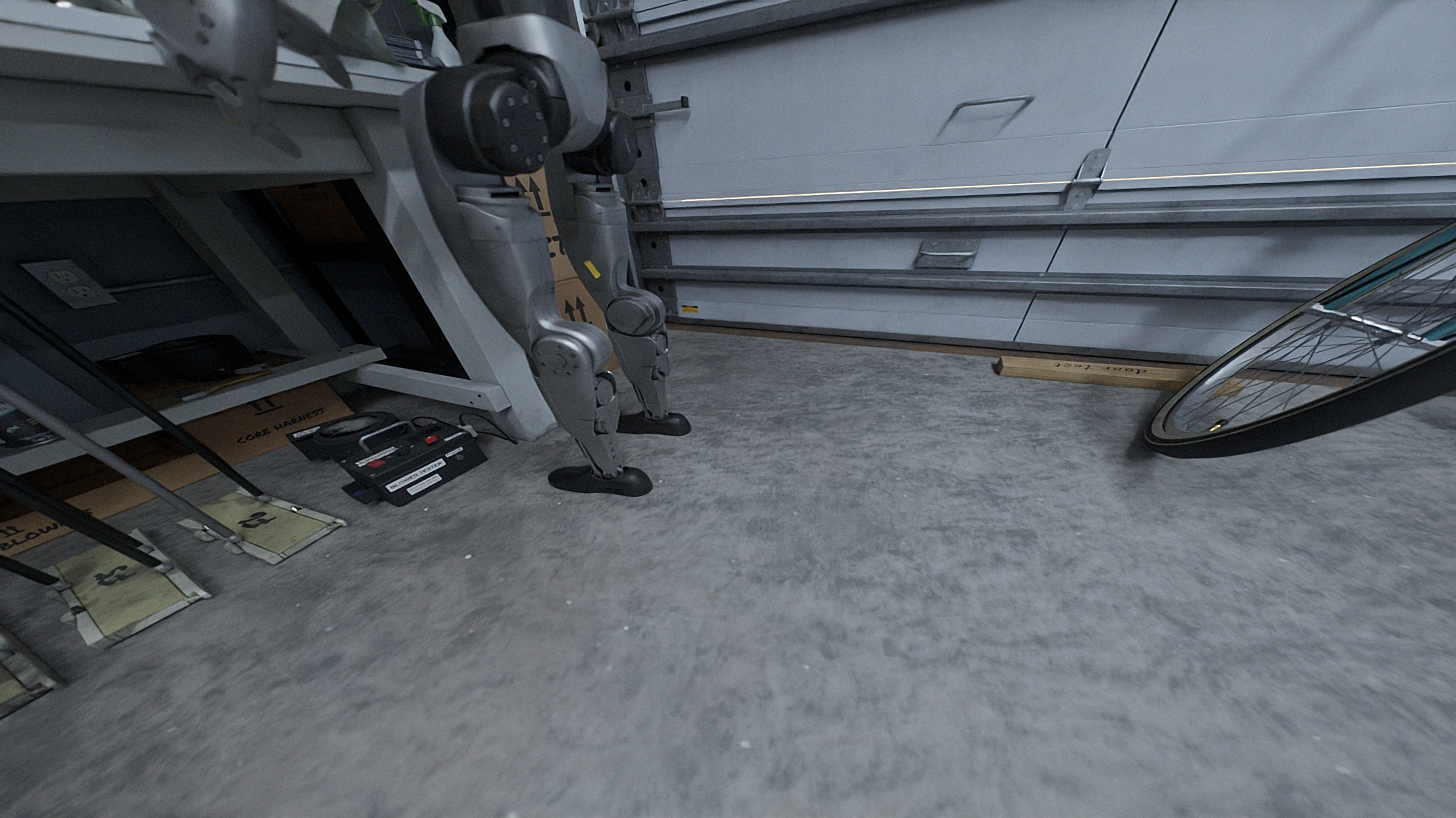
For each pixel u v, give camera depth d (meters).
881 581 0.586
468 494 0.811
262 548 0.678
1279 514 0.654
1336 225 0.873
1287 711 0.424
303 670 0.518
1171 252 1.011
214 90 0.342
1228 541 0.614
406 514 0.768
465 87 0.372
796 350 1.400
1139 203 0.967
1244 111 0.833
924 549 0.631
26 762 0.446
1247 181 0.883
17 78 0.366
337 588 0.627
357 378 1.031
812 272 1.366
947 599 0.556
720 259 1.487
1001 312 1.242
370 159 0.589
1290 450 0.791
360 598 0.609
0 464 0.626
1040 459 0.809
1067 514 0.678
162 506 0.831
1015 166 1.015
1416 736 0.400
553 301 0.576
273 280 1.068
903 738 0.422
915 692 0.458
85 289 0.887
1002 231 1.114
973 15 0.890
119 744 0.456
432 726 0.455
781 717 0.444
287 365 0.933
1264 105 0.819
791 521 0.699
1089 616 0.524
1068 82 0.899
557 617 0.564
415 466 0.780
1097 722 0.425
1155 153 0.911
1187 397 0.872
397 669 0.513
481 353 0.803
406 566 0.658
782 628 0.532
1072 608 0.535
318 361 0.946
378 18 1.203
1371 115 0.775
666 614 0.559
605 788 0.399
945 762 0.403
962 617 0.532
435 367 1.238
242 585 0.642
